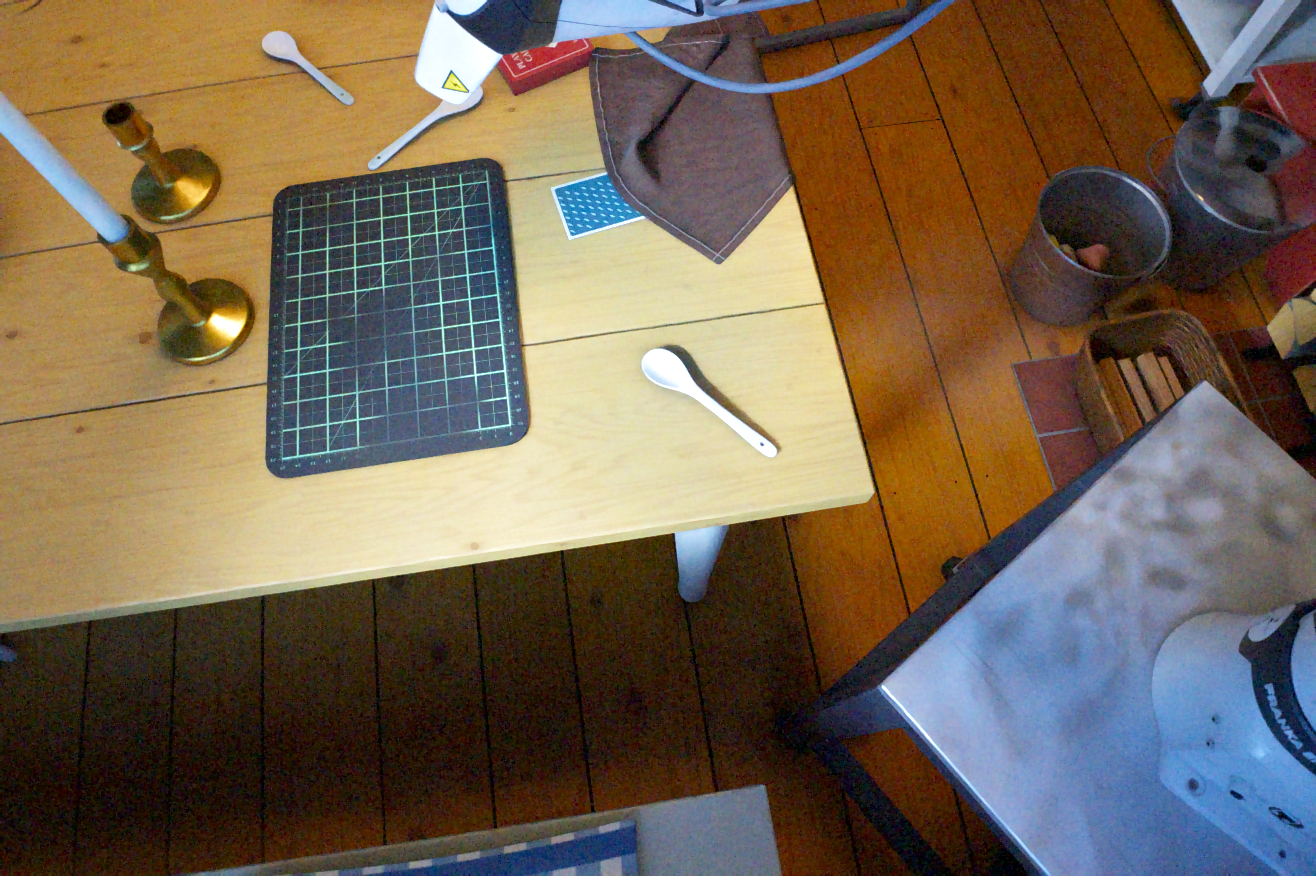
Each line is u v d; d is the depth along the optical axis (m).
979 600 0.671
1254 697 0.544
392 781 1.298
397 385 0.711
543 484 0.680
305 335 0.730
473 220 0.775
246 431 0.699
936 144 1.764
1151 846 0.600
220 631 1.386
